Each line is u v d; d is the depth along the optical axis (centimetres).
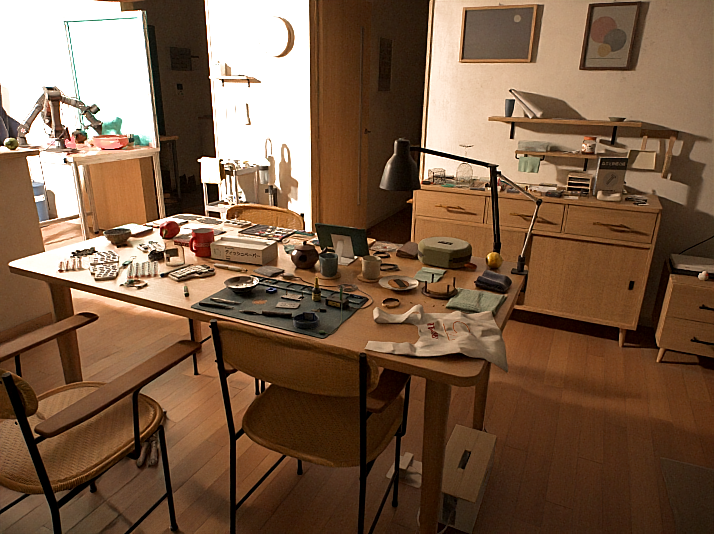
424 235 309.6
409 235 490.7
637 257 264.4
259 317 142.6
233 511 149.4
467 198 291.0
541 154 292.9
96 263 181.2
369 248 206.8
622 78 276.7
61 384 237.8
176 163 508.6
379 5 454.7
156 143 409.2
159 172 418.4
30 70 471.5
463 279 175.0
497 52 298.5
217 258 189.1
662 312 264.3
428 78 320.5
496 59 299.0
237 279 164.7
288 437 139.8
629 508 173.0
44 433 110.3
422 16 556.8
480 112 313.3
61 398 154.9
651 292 302.1
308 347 116.6
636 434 210.7
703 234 282.0
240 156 399.8
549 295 289.8
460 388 240.7
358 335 133.9
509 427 214.1
